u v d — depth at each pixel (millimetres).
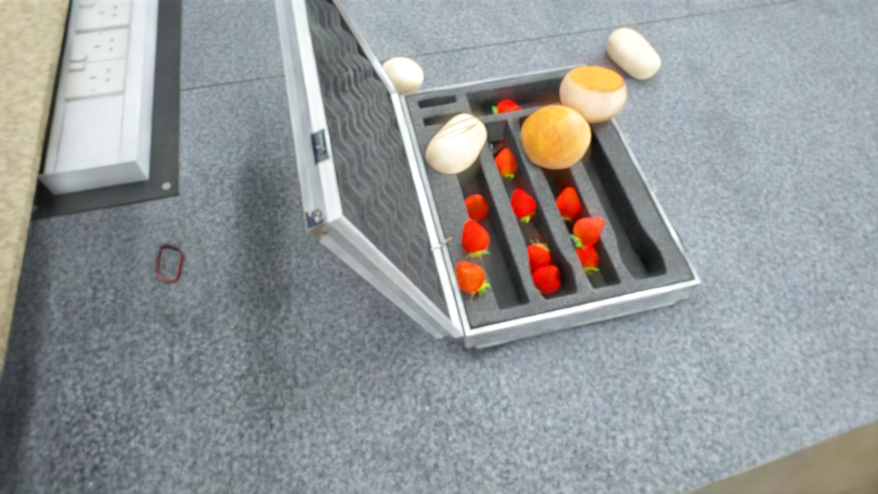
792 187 846
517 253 718
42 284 752
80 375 689
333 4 702
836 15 1054
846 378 696
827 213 823
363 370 695
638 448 651
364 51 773
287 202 824
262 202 823
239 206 819
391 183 665
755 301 748
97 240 787
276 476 632
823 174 860
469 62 979
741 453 649
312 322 727
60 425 658
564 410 672
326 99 542
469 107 892
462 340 704
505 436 656
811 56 996
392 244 569
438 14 1044
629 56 929
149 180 838
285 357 703
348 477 632
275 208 818
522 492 625
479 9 1053
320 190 421
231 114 911
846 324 733
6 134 650
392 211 602
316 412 668
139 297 743
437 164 764
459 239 728
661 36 1019
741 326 730
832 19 1048
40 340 711
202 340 713
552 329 717
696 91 948
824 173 861
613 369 699
